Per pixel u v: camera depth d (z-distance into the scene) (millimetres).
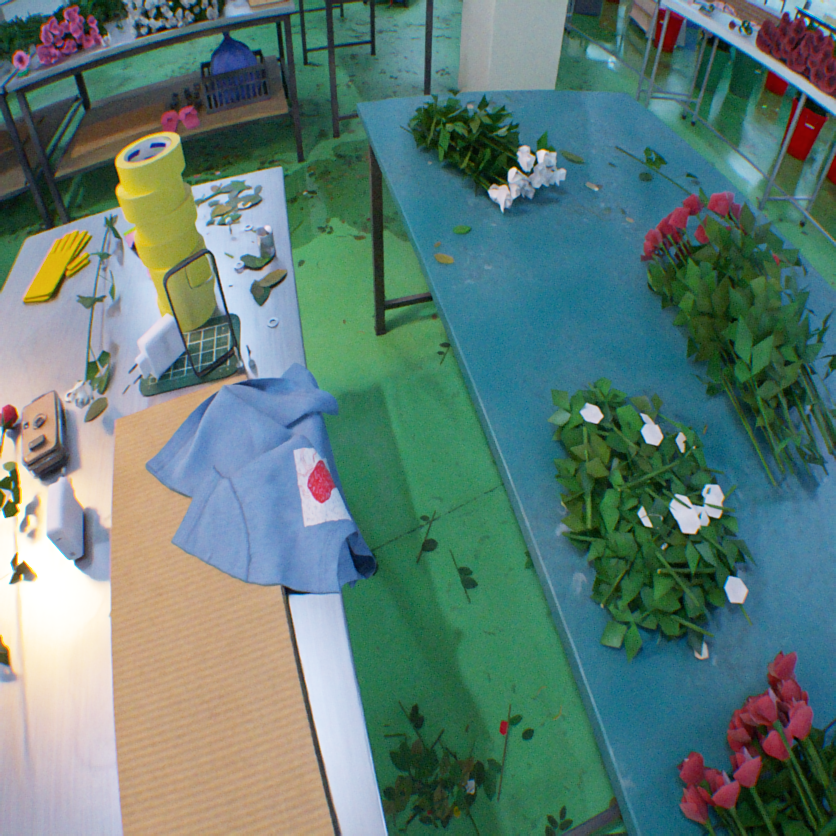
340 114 3282
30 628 485
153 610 498
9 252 2385
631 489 599
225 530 558
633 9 5841
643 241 1013
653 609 531
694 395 754
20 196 2796
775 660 456
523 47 2886
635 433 646
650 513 571
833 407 751
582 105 1482
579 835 919
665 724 474
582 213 1063
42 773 398
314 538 573
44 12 4711
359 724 462
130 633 481
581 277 921
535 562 608
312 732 450
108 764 415
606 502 607
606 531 603
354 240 2349
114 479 592
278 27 3124
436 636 1303
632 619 525
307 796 406
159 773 404
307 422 672
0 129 2866
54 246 928
